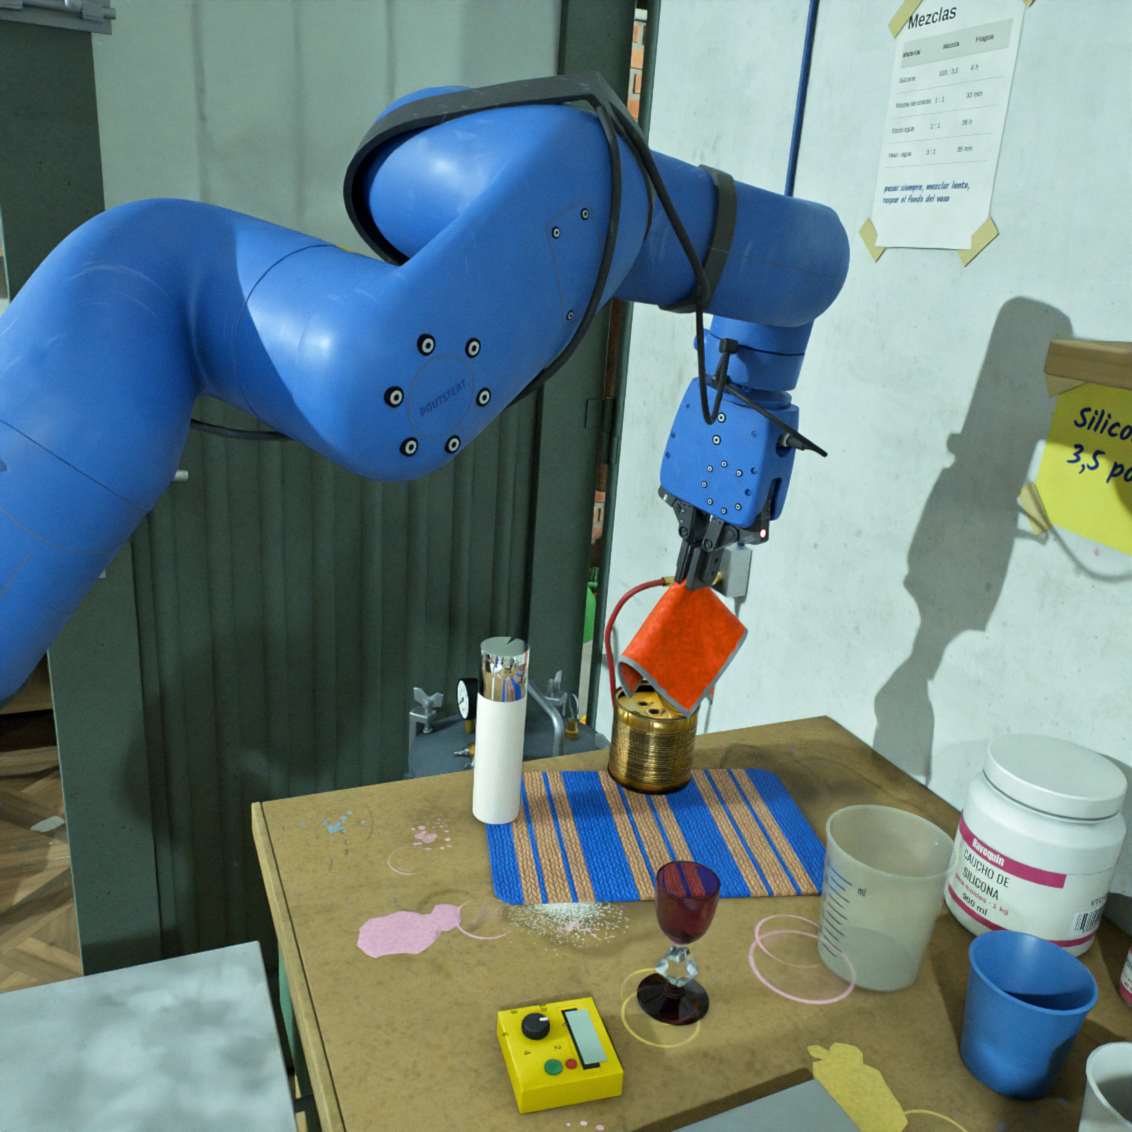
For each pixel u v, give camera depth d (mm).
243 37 1147
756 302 594
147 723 1352
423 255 381
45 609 376
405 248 480
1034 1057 593
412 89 1256
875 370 987
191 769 1404
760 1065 621
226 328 410
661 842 834
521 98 427
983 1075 616
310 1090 695
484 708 810
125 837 1372
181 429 406
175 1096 604
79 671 1270
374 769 1543
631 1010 658
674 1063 618
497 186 396
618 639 1556
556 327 430
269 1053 639
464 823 847
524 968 688
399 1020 636
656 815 872
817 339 1065
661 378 1376
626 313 1456
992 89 833
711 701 876
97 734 1307
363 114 1237
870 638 1021
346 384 371
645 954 709
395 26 1222
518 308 406
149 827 1384
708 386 764
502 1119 571
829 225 614
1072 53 764
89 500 370
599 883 776
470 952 699
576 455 1528
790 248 585
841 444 1041
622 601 1188
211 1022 660
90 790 1327
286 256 409
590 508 1572
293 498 1350
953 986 700
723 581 1212
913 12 907
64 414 359
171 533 1281
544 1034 605
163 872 1434
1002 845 718
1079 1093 617
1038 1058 593
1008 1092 609
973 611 893
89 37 1062
